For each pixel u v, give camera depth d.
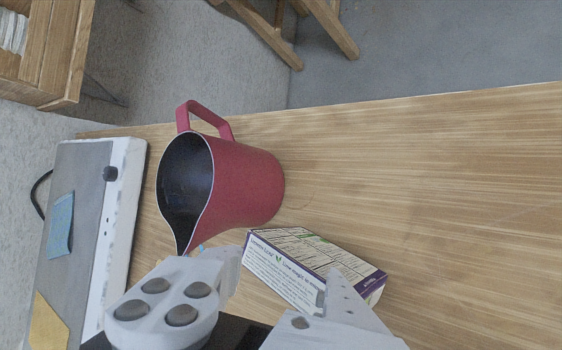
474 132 0.178
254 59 1.144
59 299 0.460
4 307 0.566
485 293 0.165
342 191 0.228
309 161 0.251
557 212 0.151
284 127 0.273
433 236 0.185
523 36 0.835
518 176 0.163
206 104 0.956
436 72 0.968
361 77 1.136
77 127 0.650
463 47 0.927
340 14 1.235
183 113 0.227
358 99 1.132
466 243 0.174
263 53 1.188
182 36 0.863
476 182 0.174
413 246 0.191
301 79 1.322
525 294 0.155
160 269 0.071
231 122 0.322
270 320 0.255
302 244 0.197
